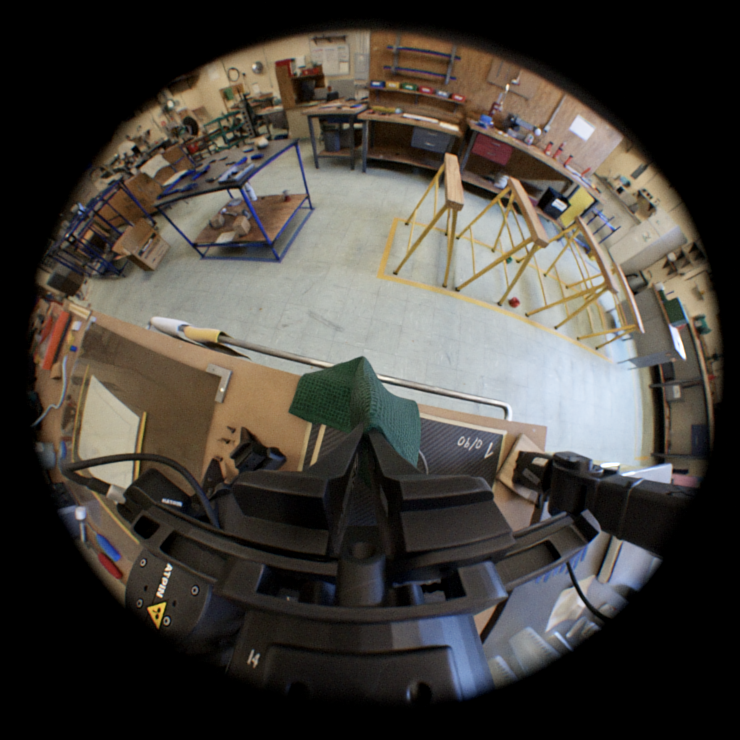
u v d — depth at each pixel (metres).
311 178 1.770
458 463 0.238
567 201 1.369
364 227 1.513
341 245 1.440
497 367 1.232
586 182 0.958
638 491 0.055
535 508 0.233
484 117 0.823
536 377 1.230
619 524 0.057
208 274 1.333
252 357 1.163
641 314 1.008
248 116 1.554
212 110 2.072
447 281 1.395
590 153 0.772
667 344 0.707
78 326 0.246
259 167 0.731
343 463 0.069
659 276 1.216
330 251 1.417
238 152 0.835
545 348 1.303
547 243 0.666
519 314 1.367
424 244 1.491
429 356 1.225
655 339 0.845
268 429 0.238
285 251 1.407
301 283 1.324
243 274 1.336
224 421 0.235
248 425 0.237
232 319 1.227
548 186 1.391
